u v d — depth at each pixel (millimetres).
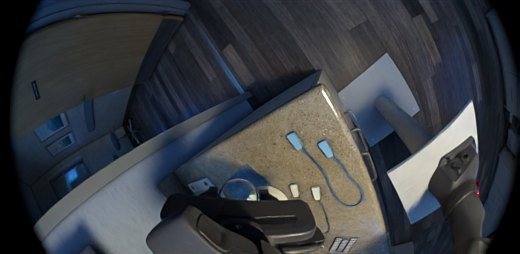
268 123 310
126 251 245
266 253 95
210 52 1308
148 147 503
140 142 2574
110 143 2198
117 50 911
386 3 681
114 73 1101
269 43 1111
